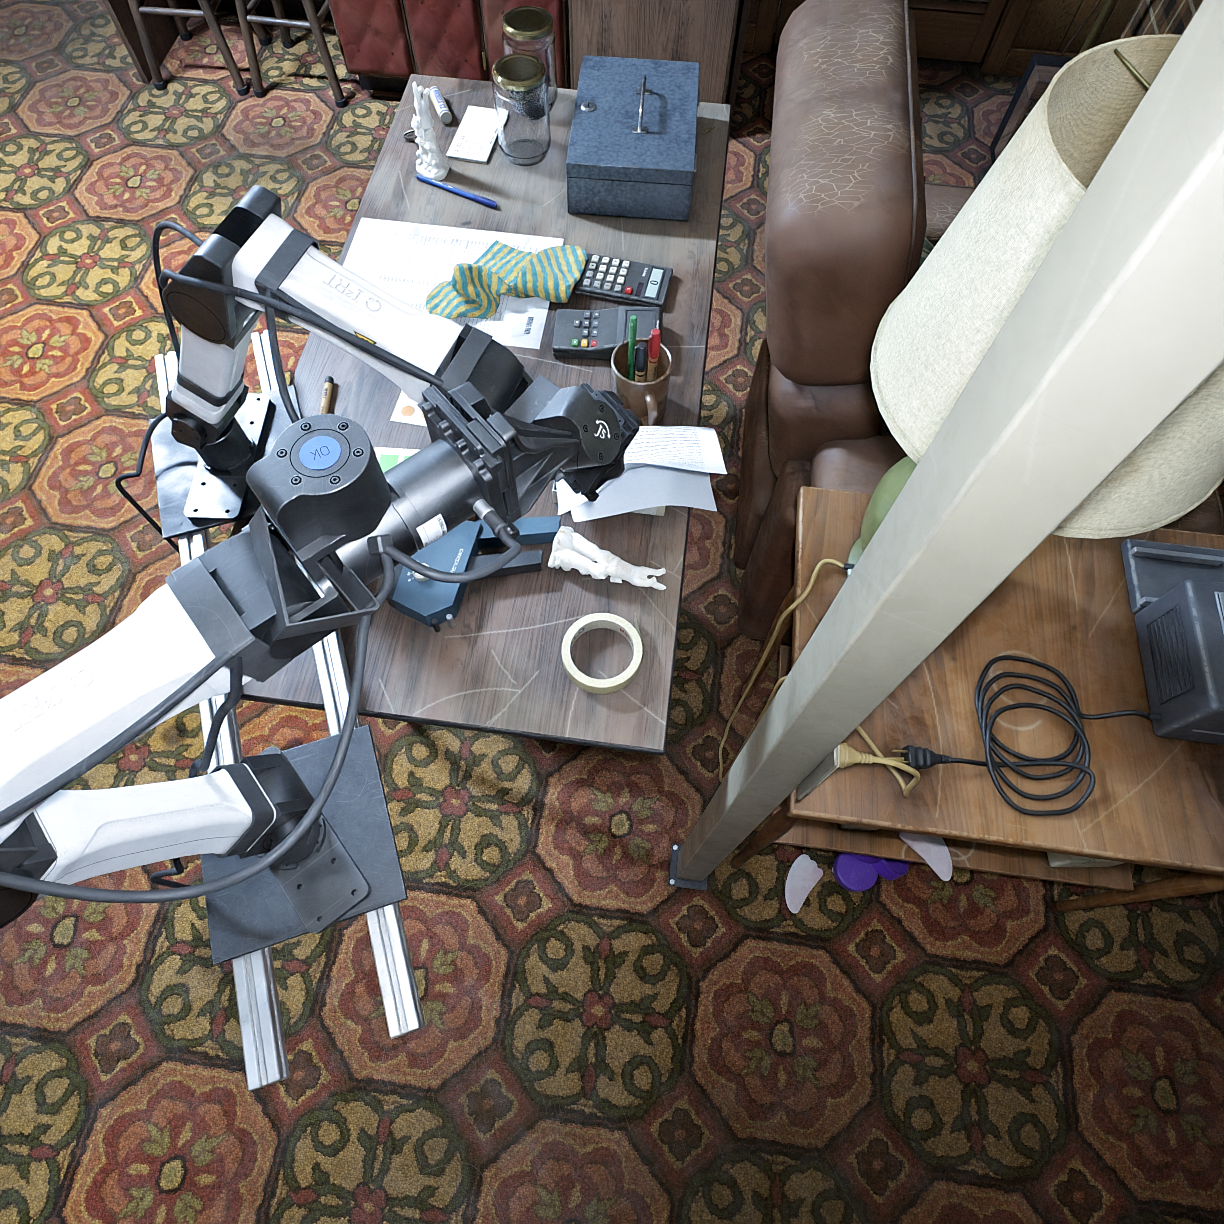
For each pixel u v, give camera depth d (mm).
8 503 1924
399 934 808
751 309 2231
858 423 1238
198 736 1682
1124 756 950
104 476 1961
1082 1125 1401
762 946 1520
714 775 1661
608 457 713
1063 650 1008
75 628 1785
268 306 640
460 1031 1451
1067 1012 1478
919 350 645
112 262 2277
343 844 839
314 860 822
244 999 780
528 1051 1439
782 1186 1357
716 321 2209
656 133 1263
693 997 1480
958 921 1544
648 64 1341
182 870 810
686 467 928
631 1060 1435
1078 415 296
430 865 1576
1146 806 924
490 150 1372
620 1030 1455
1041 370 285
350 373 1161
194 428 918
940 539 381
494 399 691
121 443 2005
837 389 1212
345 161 2477
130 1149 1368
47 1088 1405
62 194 2396
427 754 1672
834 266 985
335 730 899
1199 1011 1481
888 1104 1411
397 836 1599
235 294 638
